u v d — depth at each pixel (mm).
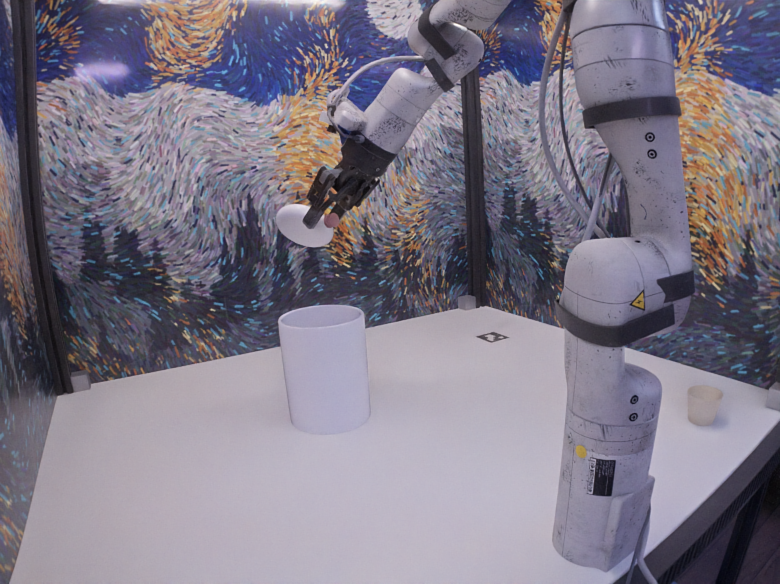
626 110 355
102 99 892
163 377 1015
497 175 1336
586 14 357
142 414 834
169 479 631
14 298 687
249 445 731
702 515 482
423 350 1124
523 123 1214
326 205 720
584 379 411
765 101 677
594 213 450
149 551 479
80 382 929
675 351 935
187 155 1012
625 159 394
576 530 438
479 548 489
